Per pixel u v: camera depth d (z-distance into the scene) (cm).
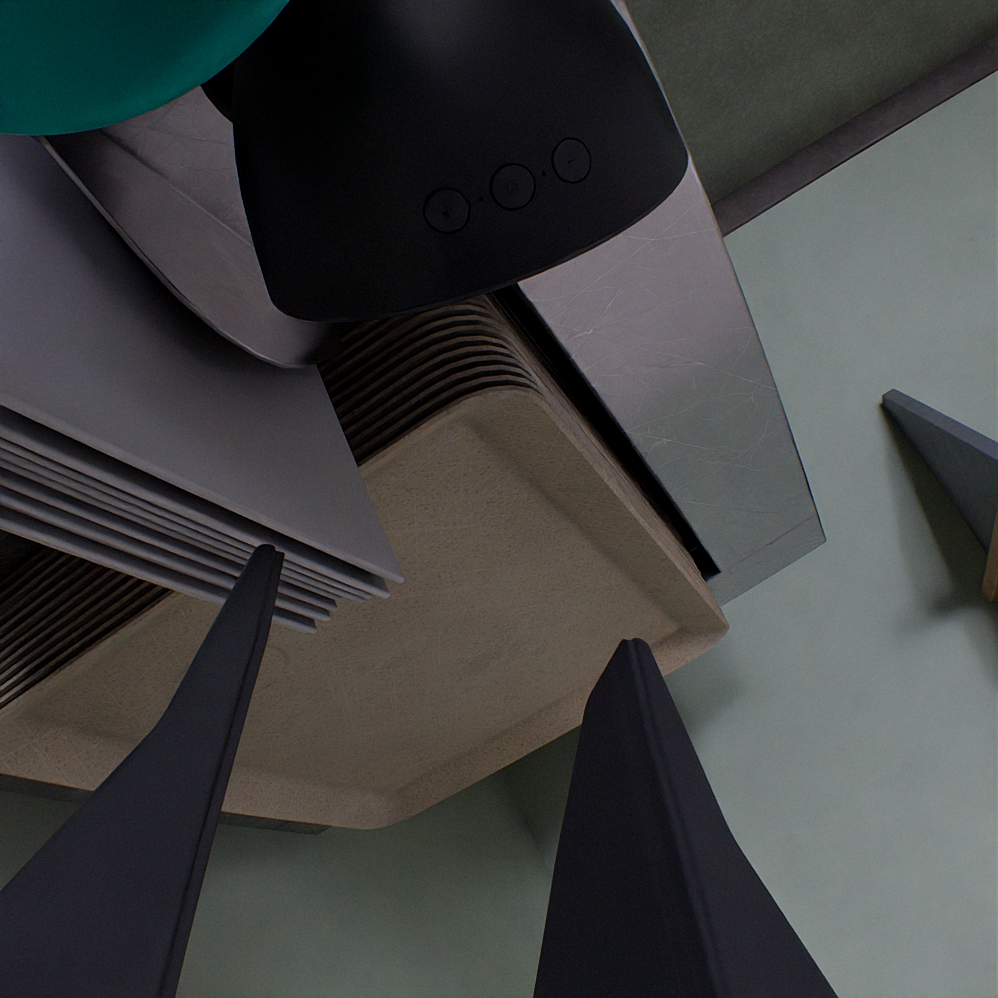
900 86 166.3
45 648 42.6
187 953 68.2
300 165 20.2
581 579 60.0
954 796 127.3
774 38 146.3
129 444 22.5
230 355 30.6
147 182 28.7
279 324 31.8
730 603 150.6
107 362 23.6
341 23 18.8
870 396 152.1
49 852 6.6
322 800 72.6
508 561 54.1
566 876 11.0
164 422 24.6
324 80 19.2
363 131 19.3
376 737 68.1
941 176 159.0
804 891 131.4
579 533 54.8
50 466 21.8
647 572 61.5
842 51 153.8
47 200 25.3
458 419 41.3
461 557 51.6
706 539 72.7
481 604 57.2
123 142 28.6
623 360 49.6
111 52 14.6
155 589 40.8
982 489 120.1
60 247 24.6
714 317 49.7
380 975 89.7
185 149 29.8
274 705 57.2
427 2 18.6
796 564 148.4
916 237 157.4
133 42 14.6
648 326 48.1
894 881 126.7
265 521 26.6
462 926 111.4
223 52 15.1
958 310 150.4
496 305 44.9
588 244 20.7
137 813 7.2
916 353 151.1
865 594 142.5
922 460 145.3
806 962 8.1
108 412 22.4
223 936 73.2
